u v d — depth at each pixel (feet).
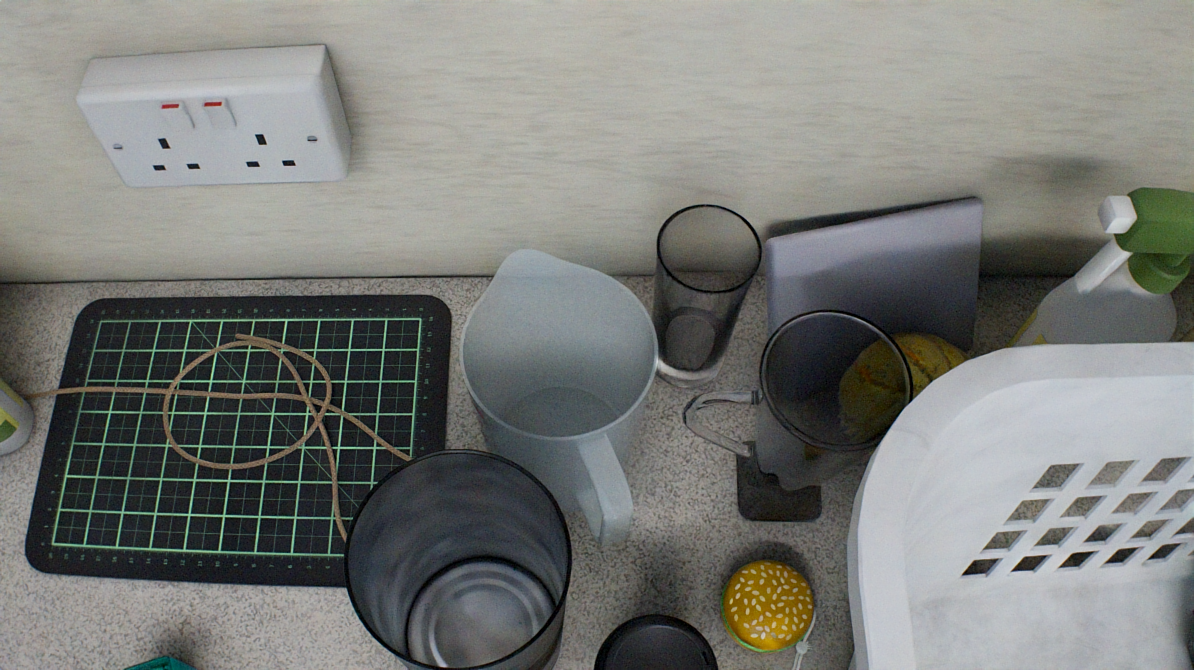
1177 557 1.874
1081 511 2.079
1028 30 1.646
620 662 1.582
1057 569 1.883
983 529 1.682
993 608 1.956
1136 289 1.647
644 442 2.150
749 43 1.691
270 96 1.619
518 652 1.292
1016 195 2.101
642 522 2.058
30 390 2.169
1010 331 2.312
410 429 2.142
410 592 1.880
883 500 1.202
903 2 1.597
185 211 2.093
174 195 2.039
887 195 2.102
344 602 1.953
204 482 2.064
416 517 1.620
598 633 1.938
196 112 1.644
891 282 2.104
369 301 2.303
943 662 1.899
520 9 1.611
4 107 1.746
